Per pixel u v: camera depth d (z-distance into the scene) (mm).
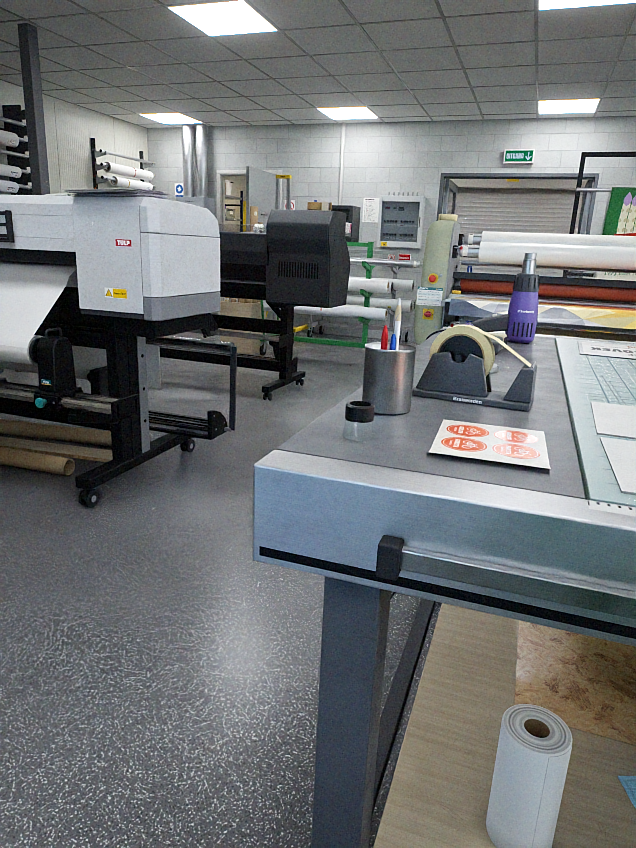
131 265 2373
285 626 1856
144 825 1204
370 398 915
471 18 4017
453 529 619
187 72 5585
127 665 1655
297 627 1854
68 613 1873
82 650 1707
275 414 4197
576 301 3507
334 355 6635
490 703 1356
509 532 600
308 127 7681
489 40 4410
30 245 2514
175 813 1232
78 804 1243
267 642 1777
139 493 2785
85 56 5233
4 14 4322
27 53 4534
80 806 1238
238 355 5215
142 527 2456
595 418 932
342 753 874
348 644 821
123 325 2554
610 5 3715
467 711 1329
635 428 886
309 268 4290
